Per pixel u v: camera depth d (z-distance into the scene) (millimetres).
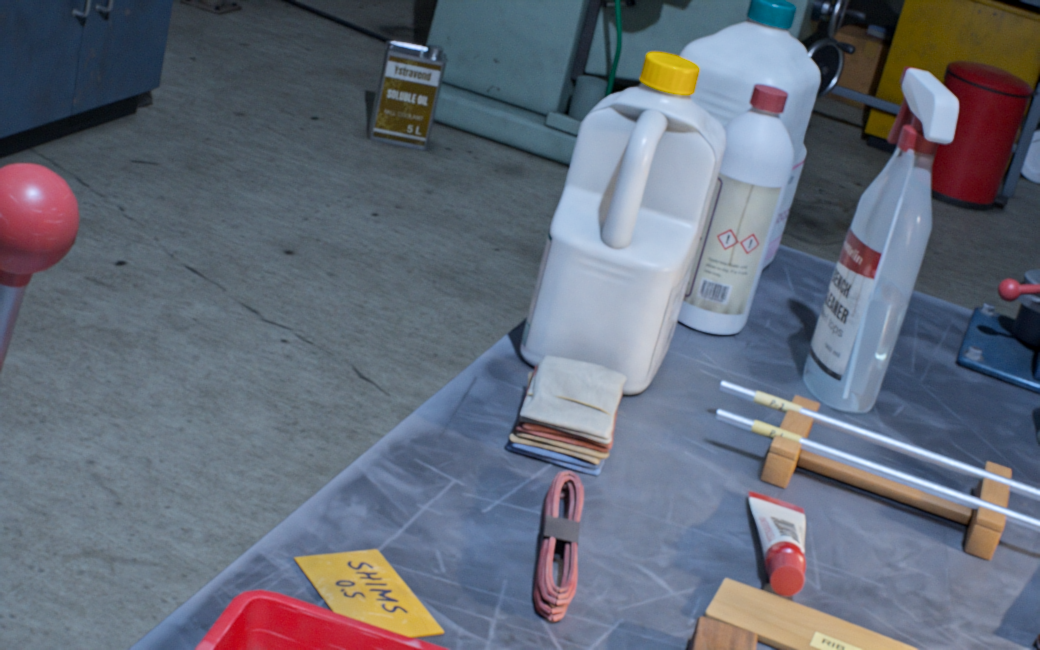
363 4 6310
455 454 1253
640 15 4888
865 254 1445
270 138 4588
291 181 4305
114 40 4198
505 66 5033
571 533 1142
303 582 1048
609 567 1151
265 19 5777
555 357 1363
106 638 2361
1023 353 1721
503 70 5039
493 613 1065
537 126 4958
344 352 3428
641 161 1344
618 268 1374
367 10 6234
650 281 1372
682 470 1314
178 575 2552
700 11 4821
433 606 1057
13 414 2884
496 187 4636
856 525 1294
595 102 4889
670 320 1427
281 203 4140
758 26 1679
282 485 2877
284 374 3273
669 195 1403
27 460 2755
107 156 4172
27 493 2662
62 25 3951
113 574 2512
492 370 1407
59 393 2992
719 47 1656
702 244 1565
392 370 3402
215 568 2594
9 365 3044
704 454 1350
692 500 1271
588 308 1392
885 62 6515
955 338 1747
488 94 5080
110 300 3401
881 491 1346
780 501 1290
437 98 4741
